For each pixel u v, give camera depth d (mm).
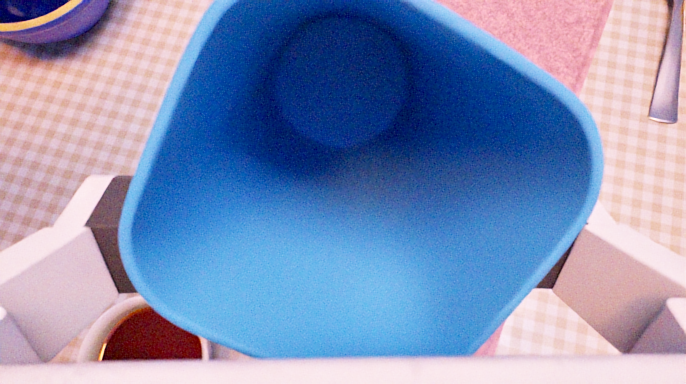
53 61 441
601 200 385
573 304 88
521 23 433
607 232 79
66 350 362
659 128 403
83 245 78
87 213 80
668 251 75
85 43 446
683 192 385
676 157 394
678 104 409
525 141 84
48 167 409
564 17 434
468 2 442
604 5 436
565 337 354
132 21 452
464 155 109
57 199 400
